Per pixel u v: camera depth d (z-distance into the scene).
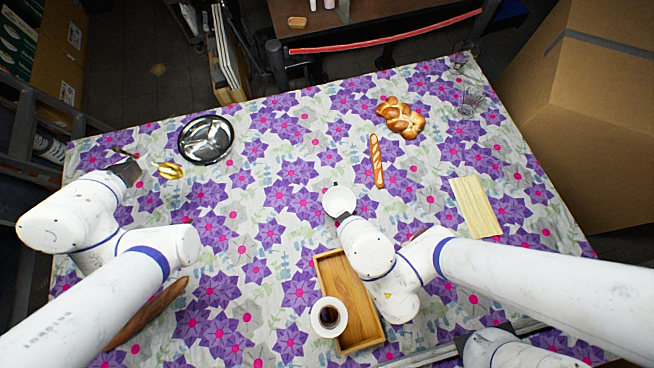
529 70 1.462
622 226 1.540
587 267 0.302
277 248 0.949
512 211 0.977
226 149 1.065
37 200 1.906
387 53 2.240
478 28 1.315
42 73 1.998
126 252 0.484
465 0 1.567
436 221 0.971
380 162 1.037
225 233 0.974
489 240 0.941
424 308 0.867
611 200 1.404
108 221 0.561
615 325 0.256
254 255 0.942
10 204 1.729
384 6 1.558
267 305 0.882
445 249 0.541
